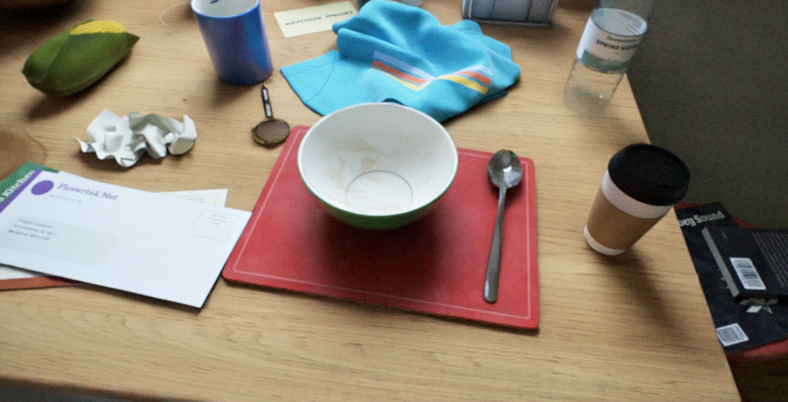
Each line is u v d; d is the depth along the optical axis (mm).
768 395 1113
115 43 566
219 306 386
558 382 359
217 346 364
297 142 510
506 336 381
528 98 594
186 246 414
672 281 425
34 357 351
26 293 384
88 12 674
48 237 413
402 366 361
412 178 464
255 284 396
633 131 562
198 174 480
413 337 377
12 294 383
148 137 479
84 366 348
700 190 1176
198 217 435
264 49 563
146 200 445
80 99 548
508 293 401
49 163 479
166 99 556
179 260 404
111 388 340
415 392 348
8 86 556
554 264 430
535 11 703
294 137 515
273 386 346
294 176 477
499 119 563
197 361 355
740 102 960
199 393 340
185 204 444
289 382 348
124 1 700
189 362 354
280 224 436
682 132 1037
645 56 901
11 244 407
